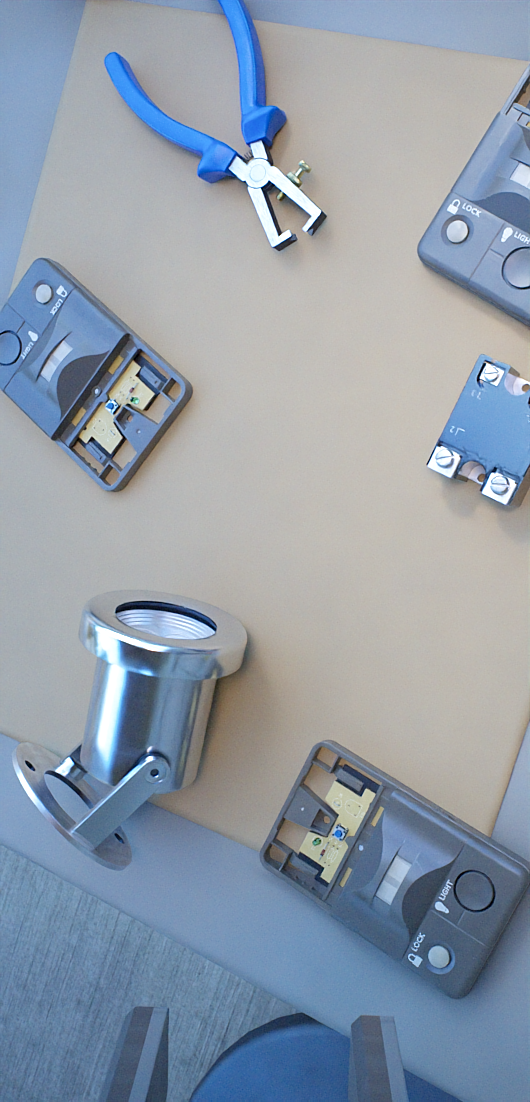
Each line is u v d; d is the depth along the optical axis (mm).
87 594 653
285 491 605
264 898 609
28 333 650
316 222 585
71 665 656
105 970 1505
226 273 618
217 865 620
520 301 541
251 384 613
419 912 558
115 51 646
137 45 641
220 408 620
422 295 576
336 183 594
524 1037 556
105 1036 1505
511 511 559
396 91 582
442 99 572
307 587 599
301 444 602
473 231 550
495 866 546
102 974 1507
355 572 589
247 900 613
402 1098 210
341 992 592
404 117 580
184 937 629
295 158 603
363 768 578
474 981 556
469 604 566
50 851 662
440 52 573
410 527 578
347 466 591
